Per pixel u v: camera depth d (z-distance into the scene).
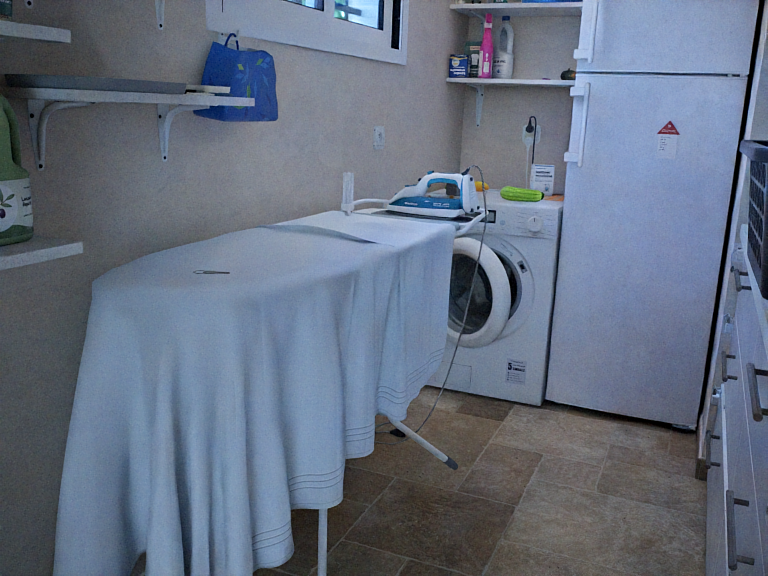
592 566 2.058
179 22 1.691
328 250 1.723
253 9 1.951
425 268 1.984
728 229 2.971
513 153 3.627
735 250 2.381
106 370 1.287
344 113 2.501
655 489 2.498
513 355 3.134
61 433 1.522
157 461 1.260
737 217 2.381
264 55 1.832
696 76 2.670
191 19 1.727
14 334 1.384
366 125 2.672
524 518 2.288
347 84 2.494
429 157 3.317
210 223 1.895
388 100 2.823
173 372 1.277
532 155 3.537
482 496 2.409
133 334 1.299
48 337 1.459
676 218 2.793
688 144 2.726
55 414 1.501
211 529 1.381
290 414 1.486
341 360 1.569
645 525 2.275
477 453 2.710
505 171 3.660
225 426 1.307
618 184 2.850
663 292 2.865
